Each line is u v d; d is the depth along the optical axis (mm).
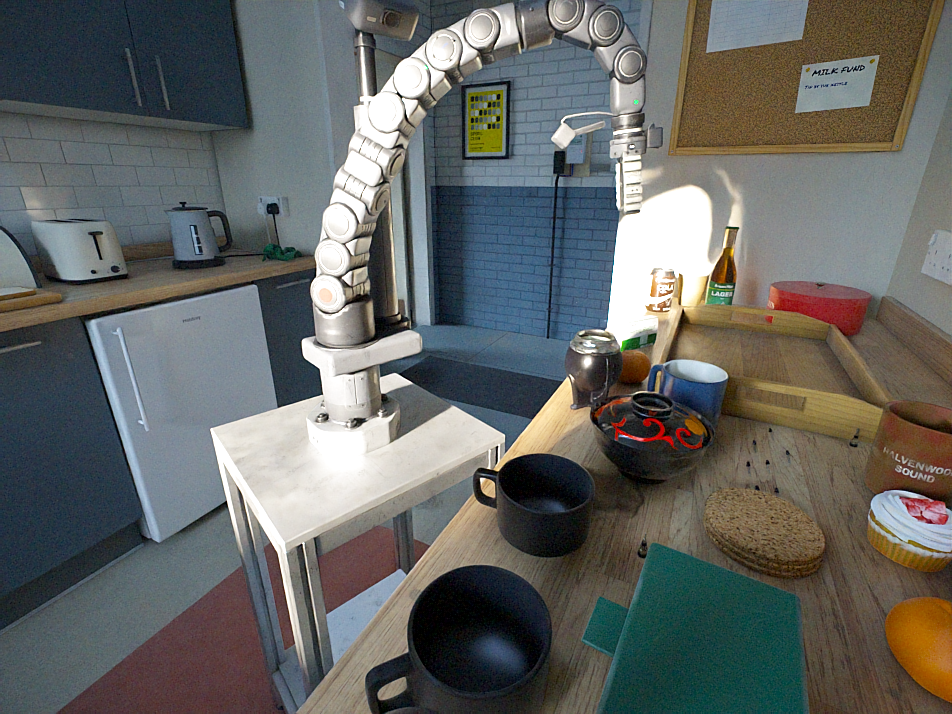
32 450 1238
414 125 664
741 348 915
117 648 1252
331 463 752
